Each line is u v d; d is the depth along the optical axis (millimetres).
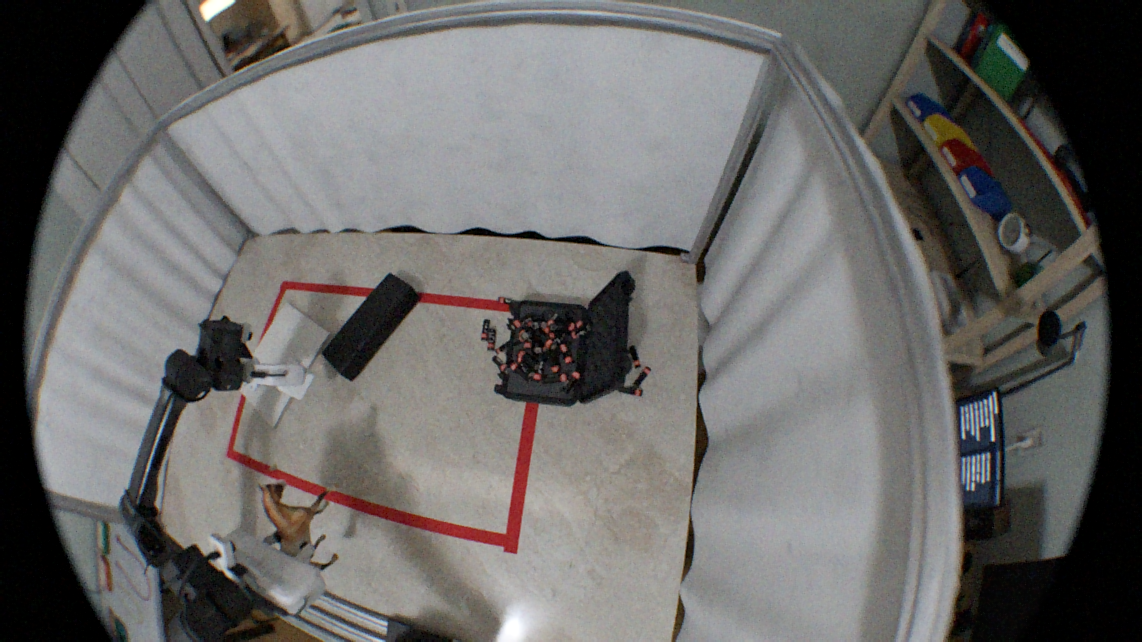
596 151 653
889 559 177
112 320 470
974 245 743
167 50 499
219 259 869
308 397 755
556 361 708
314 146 639
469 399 754
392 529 647
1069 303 320
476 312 831
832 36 689
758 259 538
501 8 370
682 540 637
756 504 409
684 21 361
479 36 442
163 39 447
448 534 647
